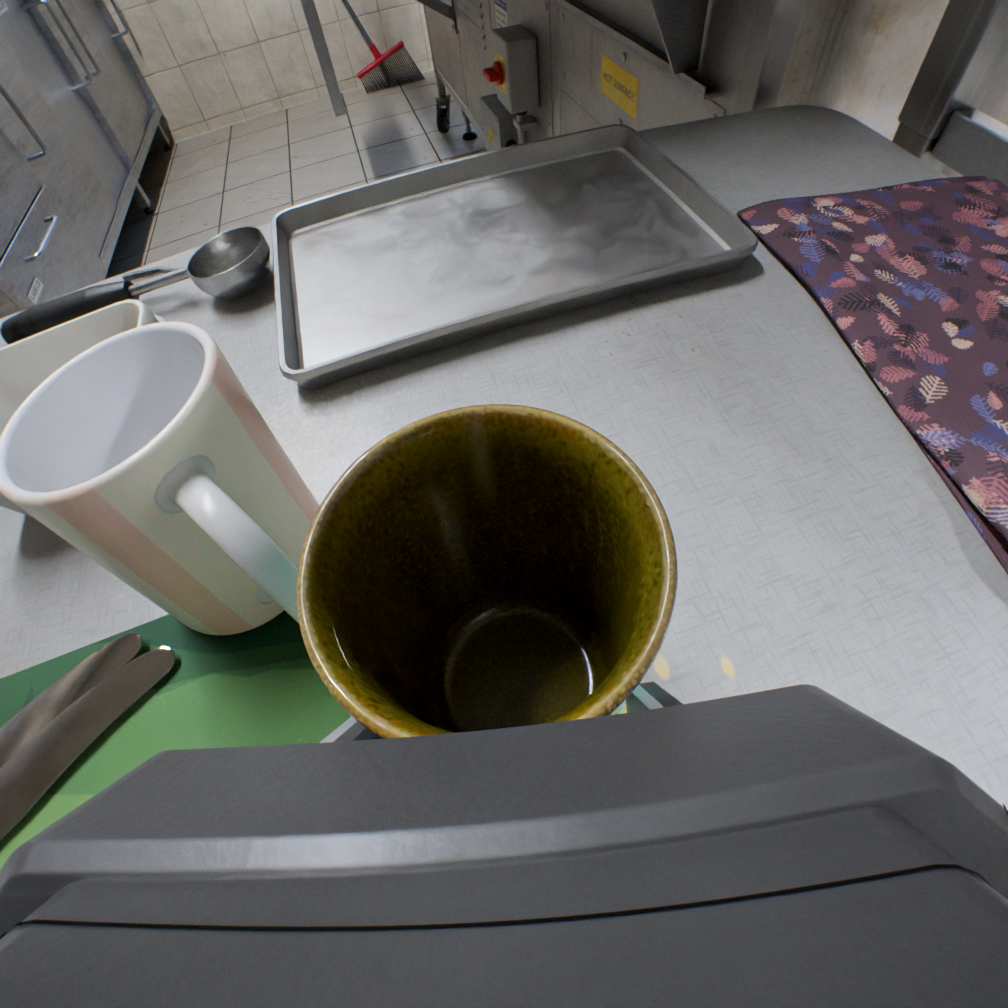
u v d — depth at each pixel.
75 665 0.216
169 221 1.956
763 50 0.414
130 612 0.232
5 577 0.250
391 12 2.266
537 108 0.975
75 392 0.179
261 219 1.852
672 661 0.199
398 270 0.340
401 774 0.055
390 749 0.062
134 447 0.207
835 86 0.455
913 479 0.227
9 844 0.179
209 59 2.198
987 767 0.165
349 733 0.107
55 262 1.243
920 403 0.242
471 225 0.361
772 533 0.221
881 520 0.219
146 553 0.160
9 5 1.313
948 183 0.338
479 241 0.349
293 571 0.156
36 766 0.187
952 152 0.408
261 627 0.218
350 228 0.377
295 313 0.328
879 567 0.208
